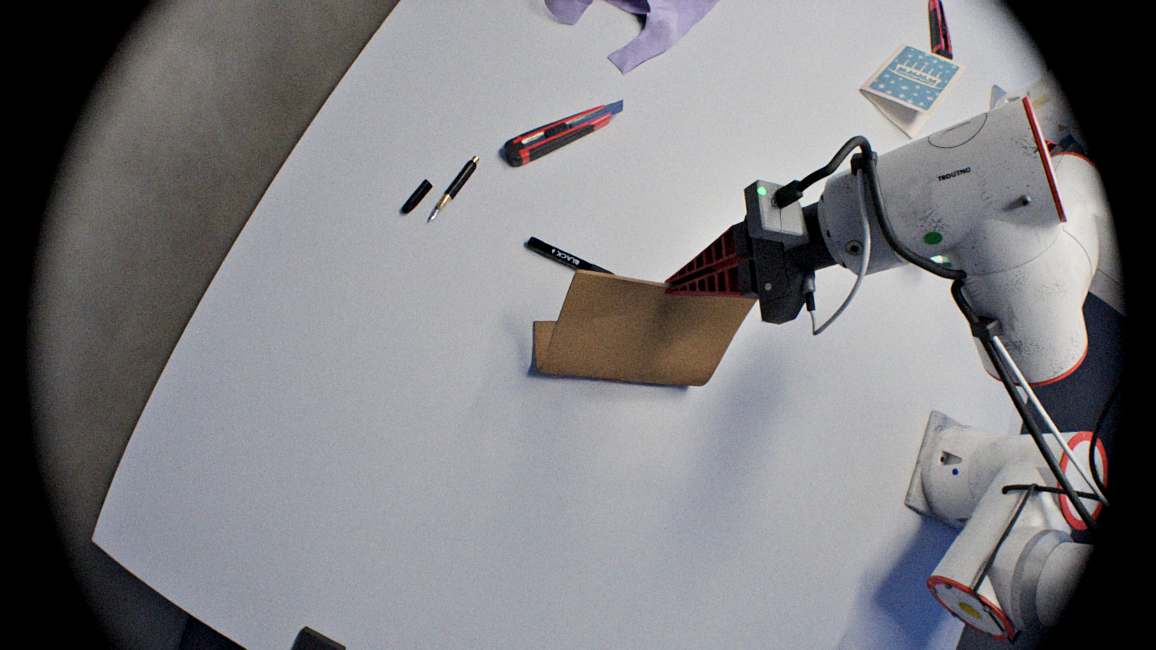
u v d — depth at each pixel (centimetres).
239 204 83.4
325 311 63.5
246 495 58.7
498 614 59.3
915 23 82.6
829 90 77.1
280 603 56.9
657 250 69.2
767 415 66.7
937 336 71.4
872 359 69.7
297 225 65.0
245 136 77.4
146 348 74.8
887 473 67.0
